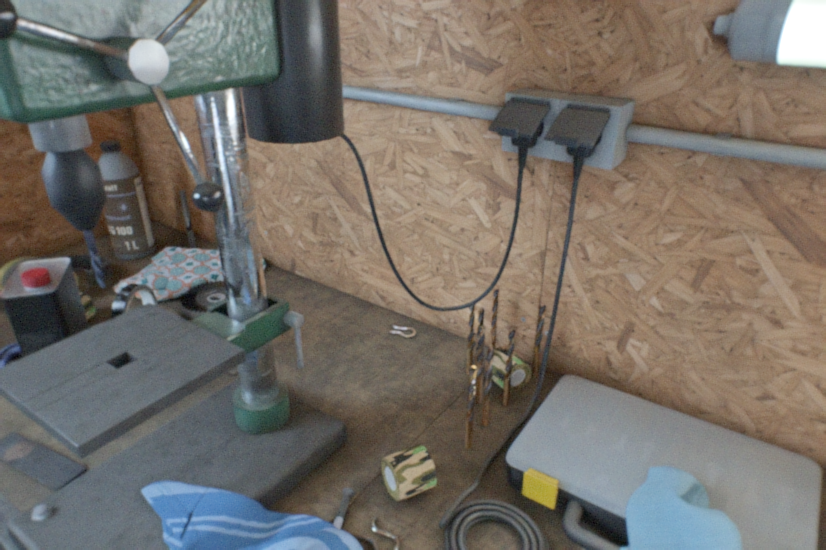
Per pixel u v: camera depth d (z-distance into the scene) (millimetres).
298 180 1154
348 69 981
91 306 1084
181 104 1282
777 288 722
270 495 707
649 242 792
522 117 737
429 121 925
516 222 812
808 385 743
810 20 559
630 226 799
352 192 1080
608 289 852
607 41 731
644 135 721
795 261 700
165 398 561
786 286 715
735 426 818
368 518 704
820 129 640
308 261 1228
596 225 827
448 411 873
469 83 861
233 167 631
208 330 687
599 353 900
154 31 495
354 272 1157
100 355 618
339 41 673
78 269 1148
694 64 686
